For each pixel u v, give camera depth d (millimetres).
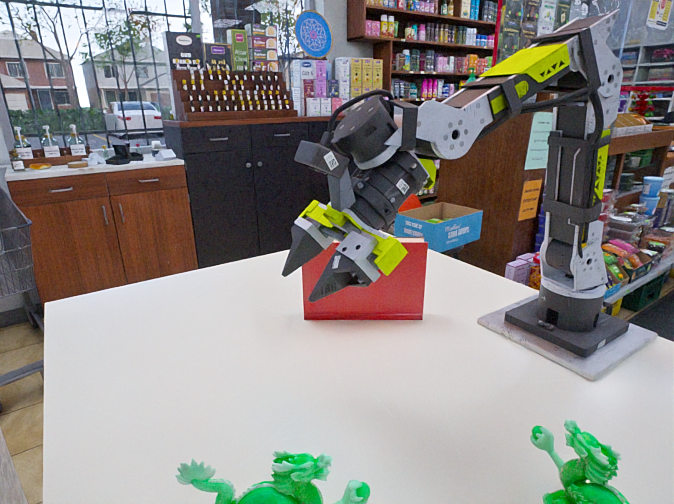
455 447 489
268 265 1035
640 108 3026
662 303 2716
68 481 452
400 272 737
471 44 3959
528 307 756
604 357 634
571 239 634
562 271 722
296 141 2921
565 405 552
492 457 474
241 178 2764
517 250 2228
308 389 590
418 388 589
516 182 2093
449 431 512
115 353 681
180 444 499
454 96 524
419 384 597
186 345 701
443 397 570
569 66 512
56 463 475
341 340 709
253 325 760
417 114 444
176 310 819
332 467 464
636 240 2498
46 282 2283
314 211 546
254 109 2754
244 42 2819
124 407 560
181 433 515
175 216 2585
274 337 721
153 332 742
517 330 711
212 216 2722
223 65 2782
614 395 569
